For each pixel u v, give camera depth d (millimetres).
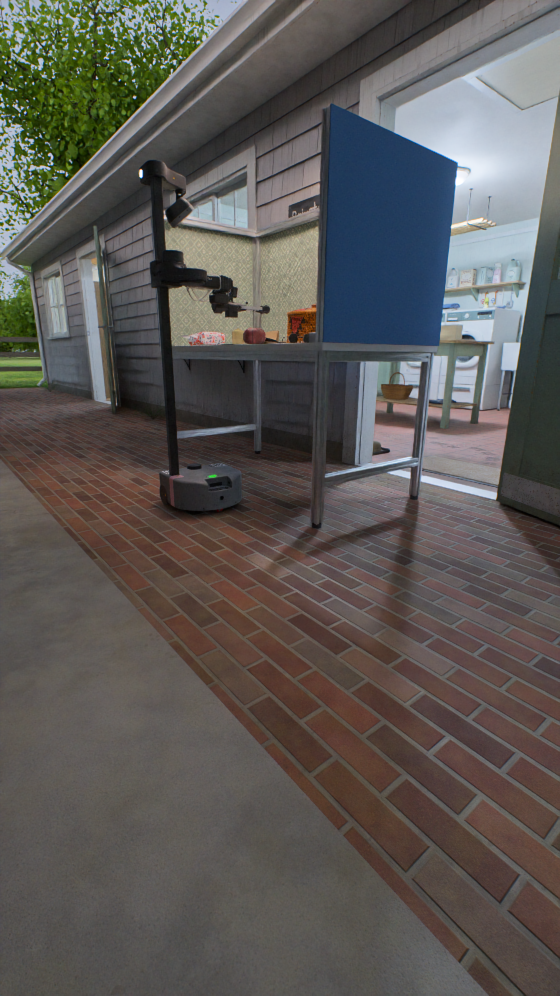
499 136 3746
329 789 762
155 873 636
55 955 548
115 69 16387
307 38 2472
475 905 602
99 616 1259
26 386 9726
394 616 1270
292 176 3037
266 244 2934
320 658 1091
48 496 2314
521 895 614
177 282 1843
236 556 1641
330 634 1186
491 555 1667
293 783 772
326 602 1340
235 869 642
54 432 4202
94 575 1492
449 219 1937
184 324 2830
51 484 2527
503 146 3923
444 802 741
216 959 546
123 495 2341
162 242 1825
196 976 531
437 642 1156
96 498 2288
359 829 698
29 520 1979
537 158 4154
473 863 652
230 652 1111
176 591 1395
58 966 539
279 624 1228
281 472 2829
